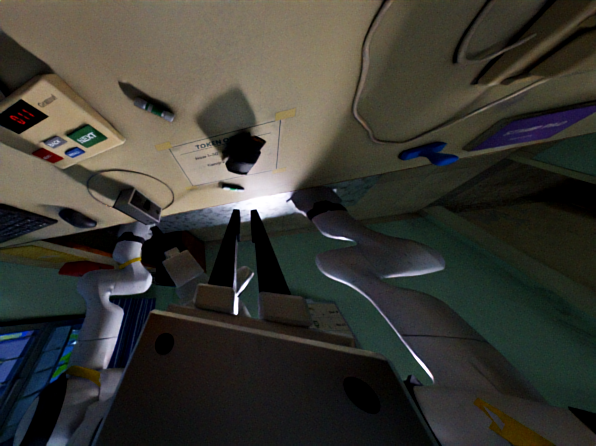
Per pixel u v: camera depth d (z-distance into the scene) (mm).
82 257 862
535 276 1302
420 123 255
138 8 145
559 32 150
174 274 222
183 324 56
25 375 898
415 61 186
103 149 253
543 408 173
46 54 169
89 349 419
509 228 1654
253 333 51
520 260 1388
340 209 522
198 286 77
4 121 194
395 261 375
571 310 1199
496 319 1289
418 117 246
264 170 334
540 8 155
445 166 1301
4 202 396
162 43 165
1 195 372
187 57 175
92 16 148
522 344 1178
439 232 1811
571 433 154
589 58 147
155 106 211
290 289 1859
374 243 414
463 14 156
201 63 180
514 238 1590
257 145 235
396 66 190
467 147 297
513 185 1586
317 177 361
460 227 1680
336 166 333
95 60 174
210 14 150
